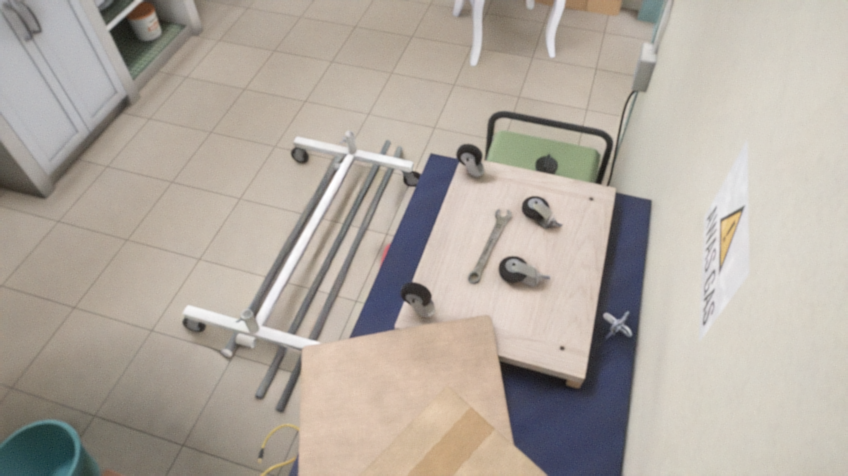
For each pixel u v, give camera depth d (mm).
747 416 460
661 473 657
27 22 2063
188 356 1899
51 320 1984
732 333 538
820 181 430
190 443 1730
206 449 1720
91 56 2370
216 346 1920
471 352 920
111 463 1698
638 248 1087
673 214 936
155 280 2077
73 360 1894
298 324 1947
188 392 1826
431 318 956
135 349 1916
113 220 2244
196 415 1781
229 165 2415
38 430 1581
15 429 1760
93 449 1722
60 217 2255
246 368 1872
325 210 2115
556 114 2585
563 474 846
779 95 566
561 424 890
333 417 896
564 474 846
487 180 1139
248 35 2962
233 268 2105
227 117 2592
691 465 563
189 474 1677
